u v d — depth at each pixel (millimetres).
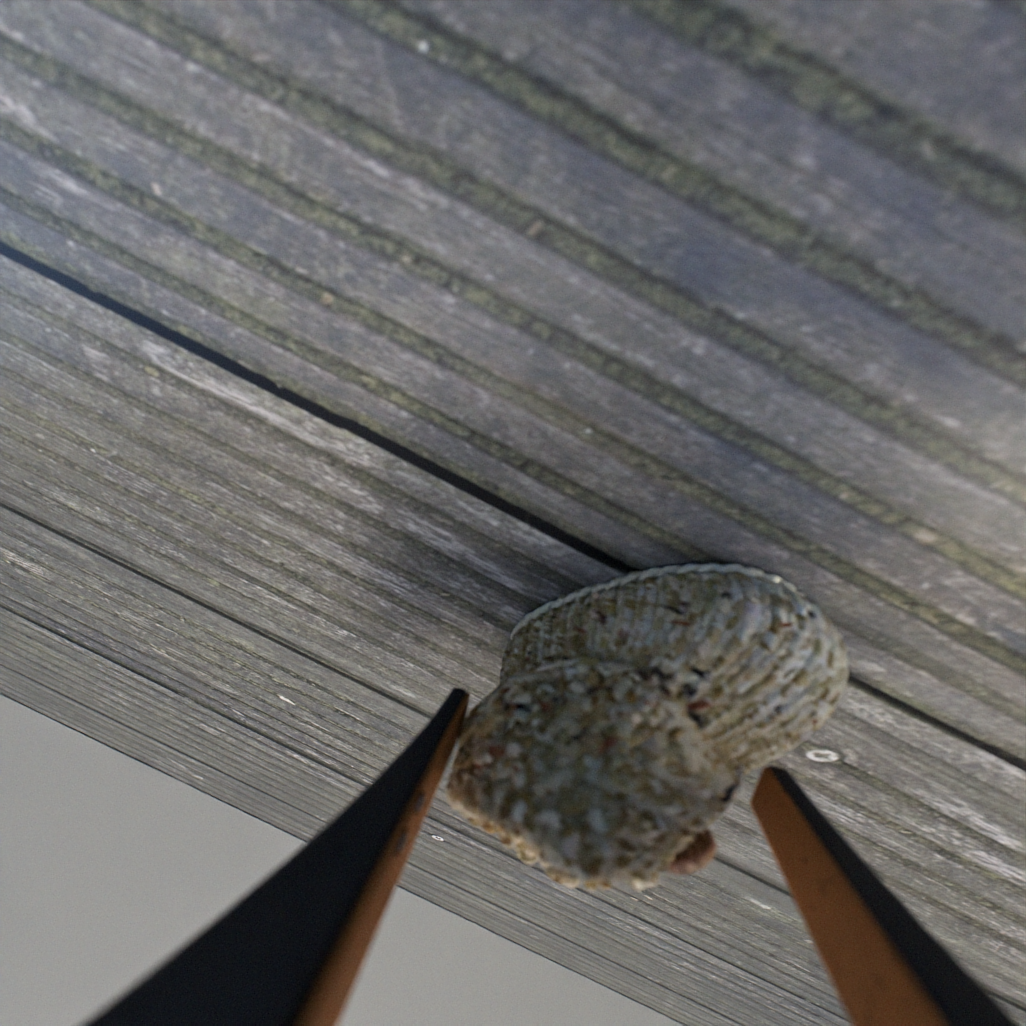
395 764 66
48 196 89
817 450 77
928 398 68
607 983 347
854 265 62
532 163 65
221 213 82
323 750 224
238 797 326
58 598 205
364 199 74
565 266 71
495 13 57
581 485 94
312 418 103
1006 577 81
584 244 69
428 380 90
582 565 107
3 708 333
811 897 60
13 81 78
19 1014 228
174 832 316
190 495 133
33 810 294
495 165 66
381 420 98
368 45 62
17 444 142
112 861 290
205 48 68
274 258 84
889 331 65
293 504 123
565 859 58
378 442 102
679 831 64
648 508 93
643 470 88
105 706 285
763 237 63
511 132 64
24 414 132
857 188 57
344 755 220
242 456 117
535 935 322
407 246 76
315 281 84
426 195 71
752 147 58
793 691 71
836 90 53
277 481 119
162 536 150
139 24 68
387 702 175
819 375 71
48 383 121
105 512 151
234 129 73
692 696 70
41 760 317
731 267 66
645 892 216
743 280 66
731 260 65
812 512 84
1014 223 55
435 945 327
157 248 89
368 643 154
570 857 58
